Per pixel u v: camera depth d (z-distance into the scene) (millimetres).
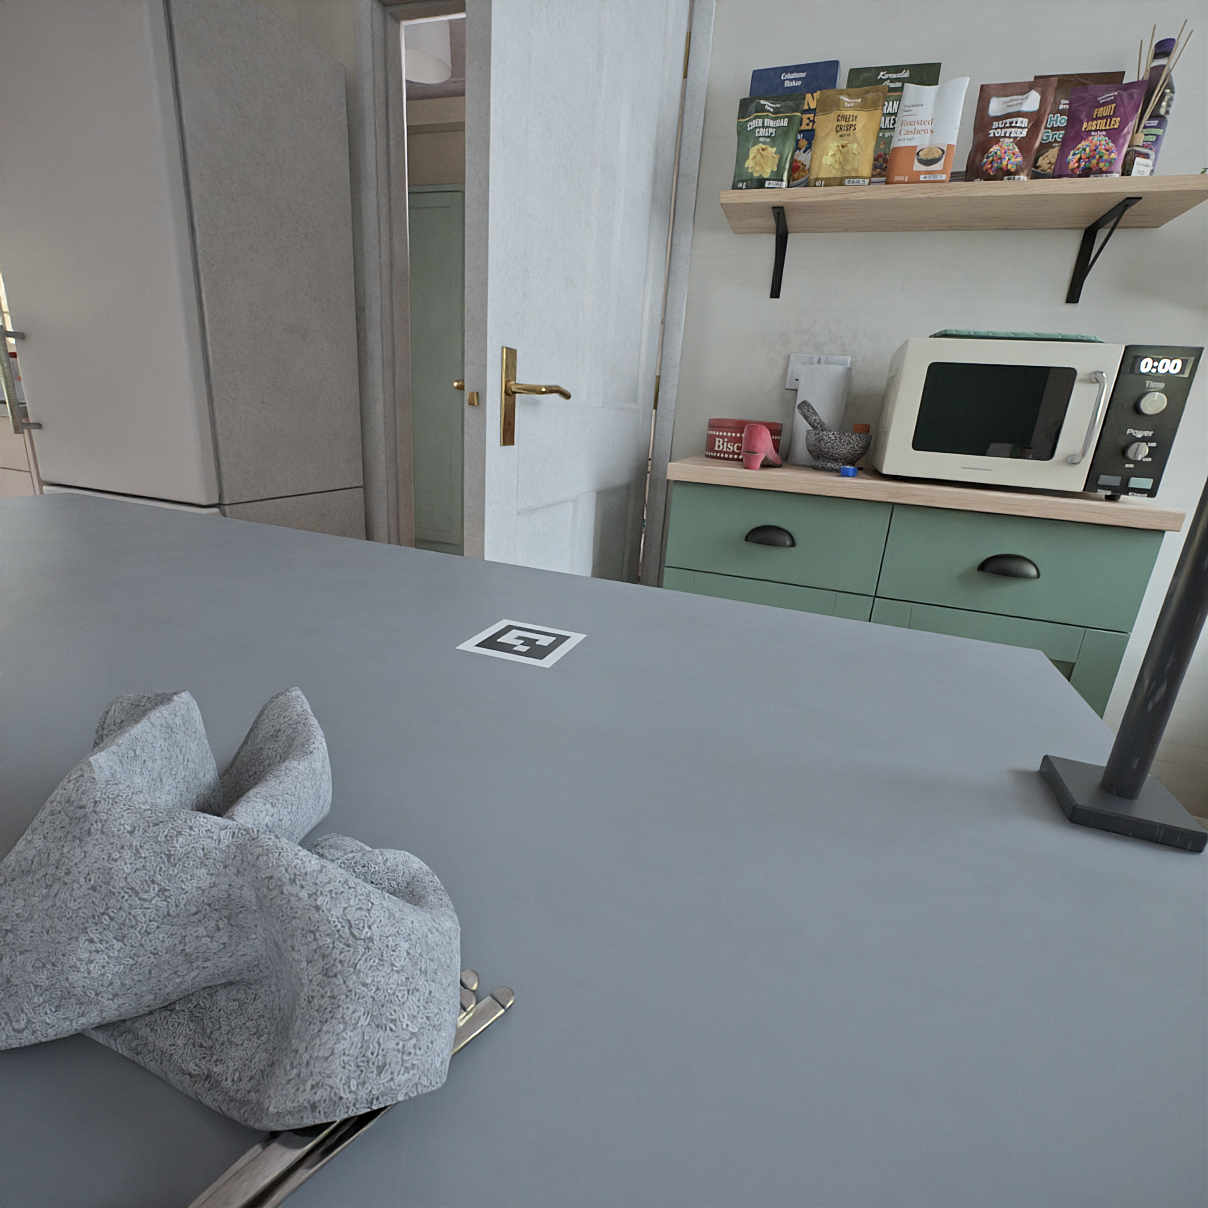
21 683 414
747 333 1612
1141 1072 210
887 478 1308
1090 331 1385
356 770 345
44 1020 182
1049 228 1355
